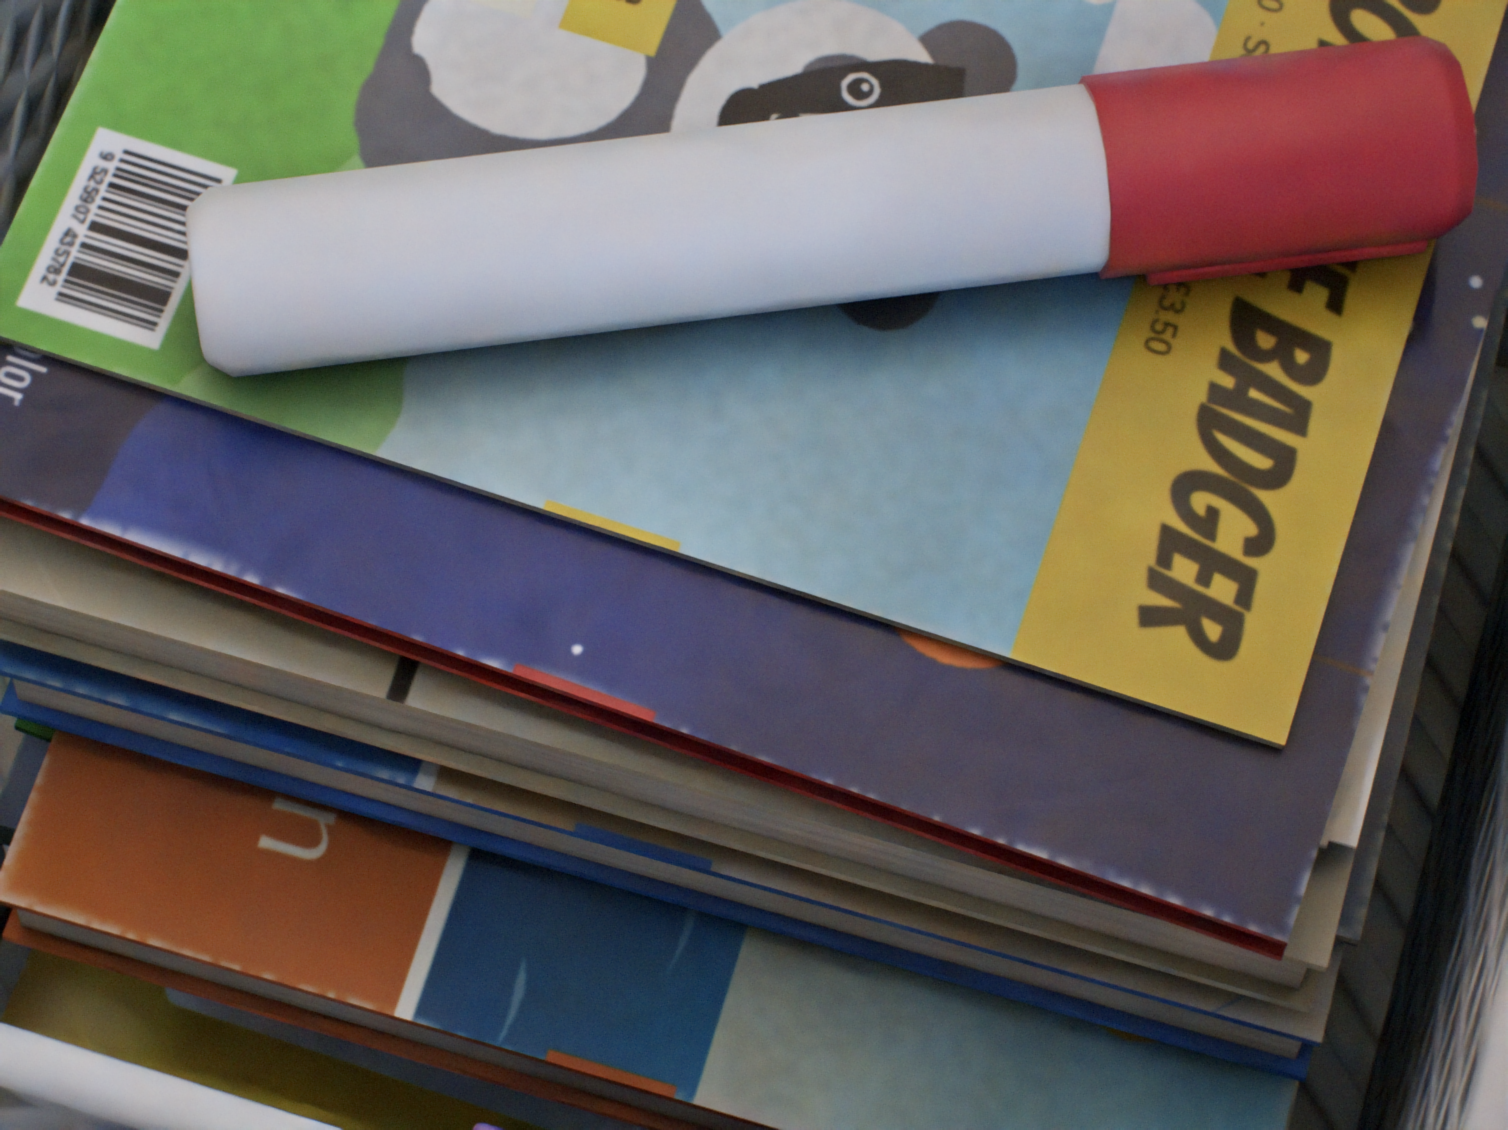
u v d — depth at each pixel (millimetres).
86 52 1057
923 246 803
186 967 879
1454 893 885
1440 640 1035
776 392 819
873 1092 854
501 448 812
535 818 842
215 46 850
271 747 848
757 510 808
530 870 873
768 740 791
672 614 802
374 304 793
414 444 812
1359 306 830
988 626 799
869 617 802
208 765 867
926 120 806
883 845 805
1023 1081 856
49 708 871
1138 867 782
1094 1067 858
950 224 801
